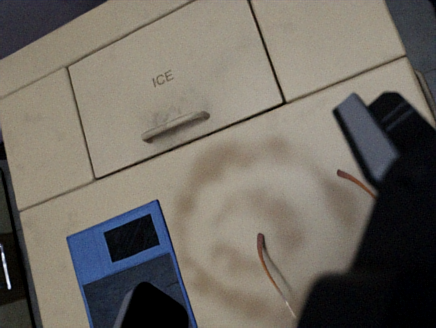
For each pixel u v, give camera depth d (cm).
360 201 41.9
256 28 47.3
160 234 48.6
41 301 54.2
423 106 40.6
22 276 125.5
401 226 5.2
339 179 42.7
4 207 125.6
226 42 48.4
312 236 43.2
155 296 13.0
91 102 54.2
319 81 44.3
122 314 12.1
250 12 47.7
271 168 45.3
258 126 46.1
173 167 49.3
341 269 42.0
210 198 47.4
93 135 53.6
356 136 7.9
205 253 47.1
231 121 47.4
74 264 52.5
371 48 42.7
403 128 7.5
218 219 46.9
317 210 43.2
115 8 54.0
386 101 8.7
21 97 58.2
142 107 51.5
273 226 44.7
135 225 50.0
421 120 7.3
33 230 55.6
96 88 54.1
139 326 11.8
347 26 43.7
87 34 55.2
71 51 55.8
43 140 56.2
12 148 58.0
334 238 42.4
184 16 50.5
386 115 8.3
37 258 55.0
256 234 45.2
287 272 43.8
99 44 54.4
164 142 50.1
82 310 52.0
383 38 42.4
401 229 5.2
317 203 43.3
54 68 56.7
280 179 44.8
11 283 118.6
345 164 42.7
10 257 121.3
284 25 46.1
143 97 51.6
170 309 13.1
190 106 49.3
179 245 48.2
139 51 52.3
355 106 8.8
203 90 48.9
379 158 6.8
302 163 44.2
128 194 51.1
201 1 49.9
